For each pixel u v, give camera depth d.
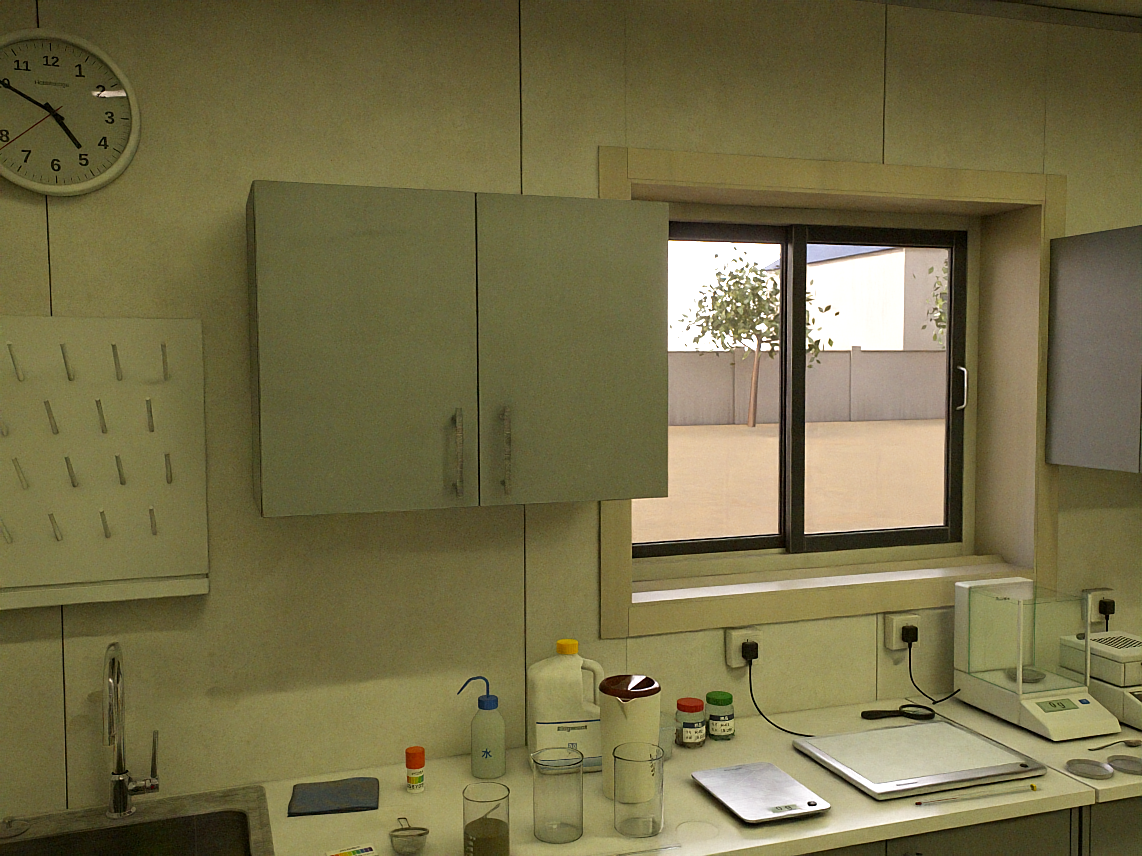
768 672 2.607
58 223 2.028
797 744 2.357
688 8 2.436
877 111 2.620
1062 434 2.786
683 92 2.444
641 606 2.474
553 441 2.043
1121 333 2.603
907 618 2.690
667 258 2.102
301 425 1.883
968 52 2.698
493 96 2.295
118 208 2.061
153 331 2.079
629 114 2.402
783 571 2.740
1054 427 2.811
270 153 2.148
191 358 2.105
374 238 1.907
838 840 1.956
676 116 2.441
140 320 2.070
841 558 2.922
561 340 2.037
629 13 2.389
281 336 1.863
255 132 2.136
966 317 3.018
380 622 2.277
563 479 2.055
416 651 2.307
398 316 1.929
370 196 1.901
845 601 2.661
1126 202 2.897
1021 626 2.478
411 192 1.925
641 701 2.064
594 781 2.193
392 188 1.913
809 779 2.200
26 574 2.029
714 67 2.466
